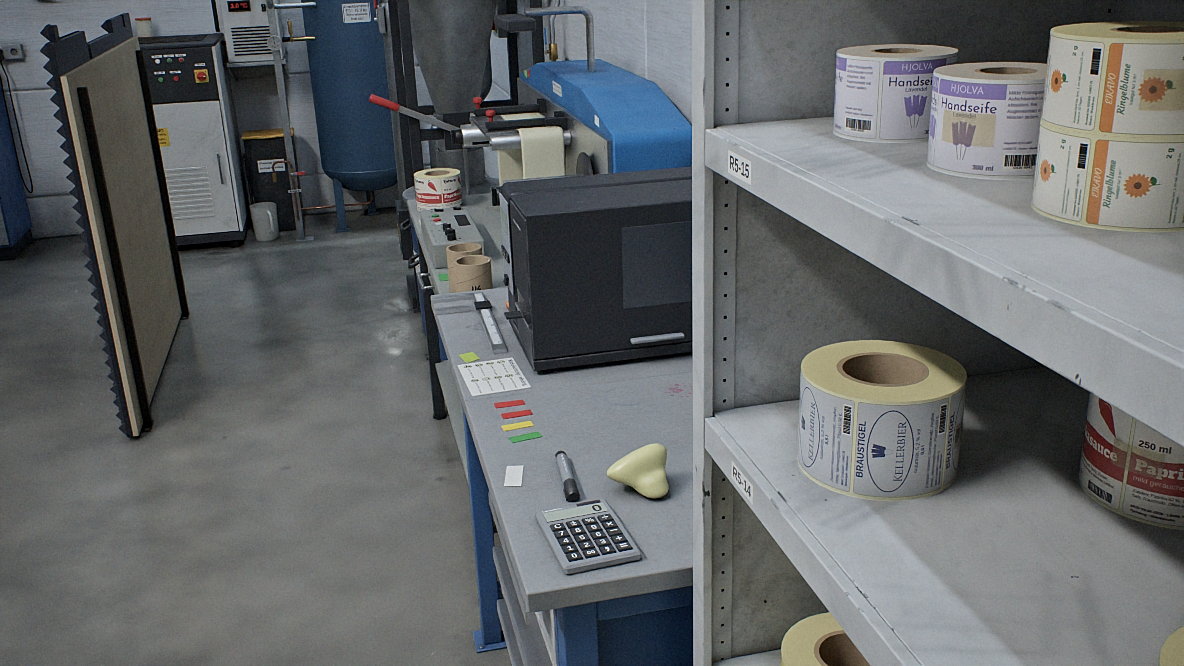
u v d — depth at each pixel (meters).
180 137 5.923
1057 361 0.579
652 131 2.521
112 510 3.388
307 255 6.016
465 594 2.893
